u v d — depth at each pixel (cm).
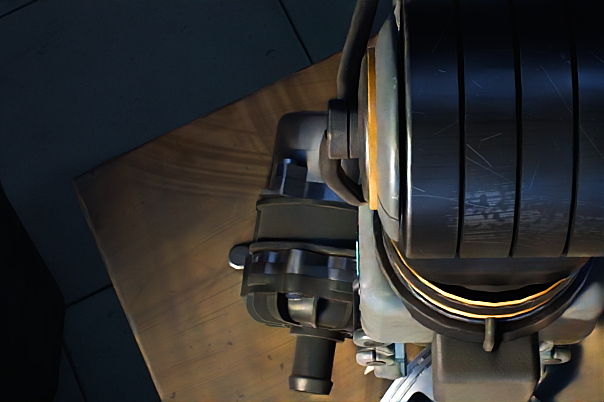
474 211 37.1
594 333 78.8
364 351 59.2
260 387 80.5
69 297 178.3
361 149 38.3
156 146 86.7
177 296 83.1
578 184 36.6
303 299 74.1
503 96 36.3
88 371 174.5
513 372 46.8
